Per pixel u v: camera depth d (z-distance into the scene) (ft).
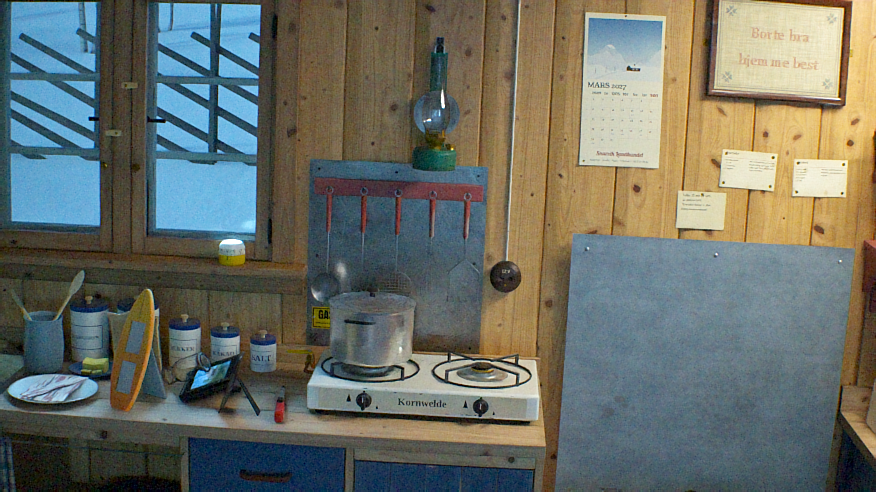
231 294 11.604
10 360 11.416
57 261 11.318
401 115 11.215
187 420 10.012
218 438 9.934
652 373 11.495
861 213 11.223
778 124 11.094
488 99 11.166
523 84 11.119
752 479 11.666
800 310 11.324
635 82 11.069
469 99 11.162
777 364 11.433
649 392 11.532
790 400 11.497
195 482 10.130
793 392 11.481
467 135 11.227
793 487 11.668
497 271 11.361
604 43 11.009
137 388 10.114
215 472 10.104
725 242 11.227
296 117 11.205
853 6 10.853
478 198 11.269
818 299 11.297
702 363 11.458
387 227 11.405
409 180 11.312
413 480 10.048
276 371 11.385
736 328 11.380
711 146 11.160
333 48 11.119
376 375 10.536
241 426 9.952
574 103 11.134
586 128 11.165
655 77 11.050
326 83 11.183
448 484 10.043
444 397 10.240
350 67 11.159
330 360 10.909
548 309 11.520
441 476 10.032
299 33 11.056
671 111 11.112
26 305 11.724
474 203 11.331
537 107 11.154
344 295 10.709
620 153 11.199
